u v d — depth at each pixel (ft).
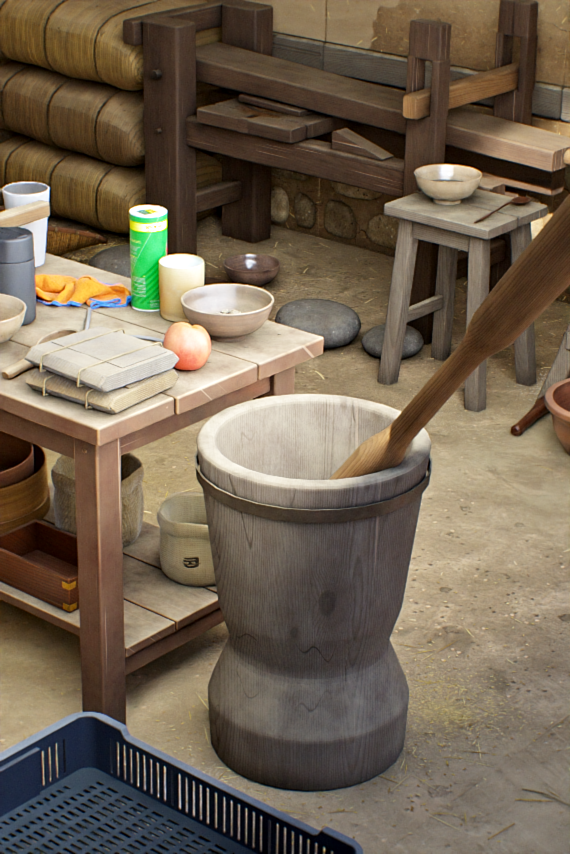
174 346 10.409
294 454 10.561
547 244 8.588
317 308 16.414
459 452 14.426
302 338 11.019
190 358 10.426
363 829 9.989
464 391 15.540
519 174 16.652
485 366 15.084
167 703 11.101
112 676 10.589
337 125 17.308
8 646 11.678
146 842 9.780
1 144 19.818
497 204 15.128
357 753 10.248
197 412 10.612
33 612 11.090
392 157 16.534
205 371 10.530
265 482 9.553
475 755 10.643
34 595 11.151
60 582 10.956
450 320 16.016
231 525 9.822
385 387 15.596
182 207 18.036
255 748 10.254
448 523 13.314
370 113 16.716
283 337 11.030
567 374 15.115
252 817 9.650
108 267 17.579
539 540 13.091
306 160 16.950
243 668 10.291
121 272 17.539
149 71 17.707
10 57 18.980
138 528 11.786
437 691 11.262
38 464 12.404
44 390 10.110
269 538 9.700
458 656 11.639
